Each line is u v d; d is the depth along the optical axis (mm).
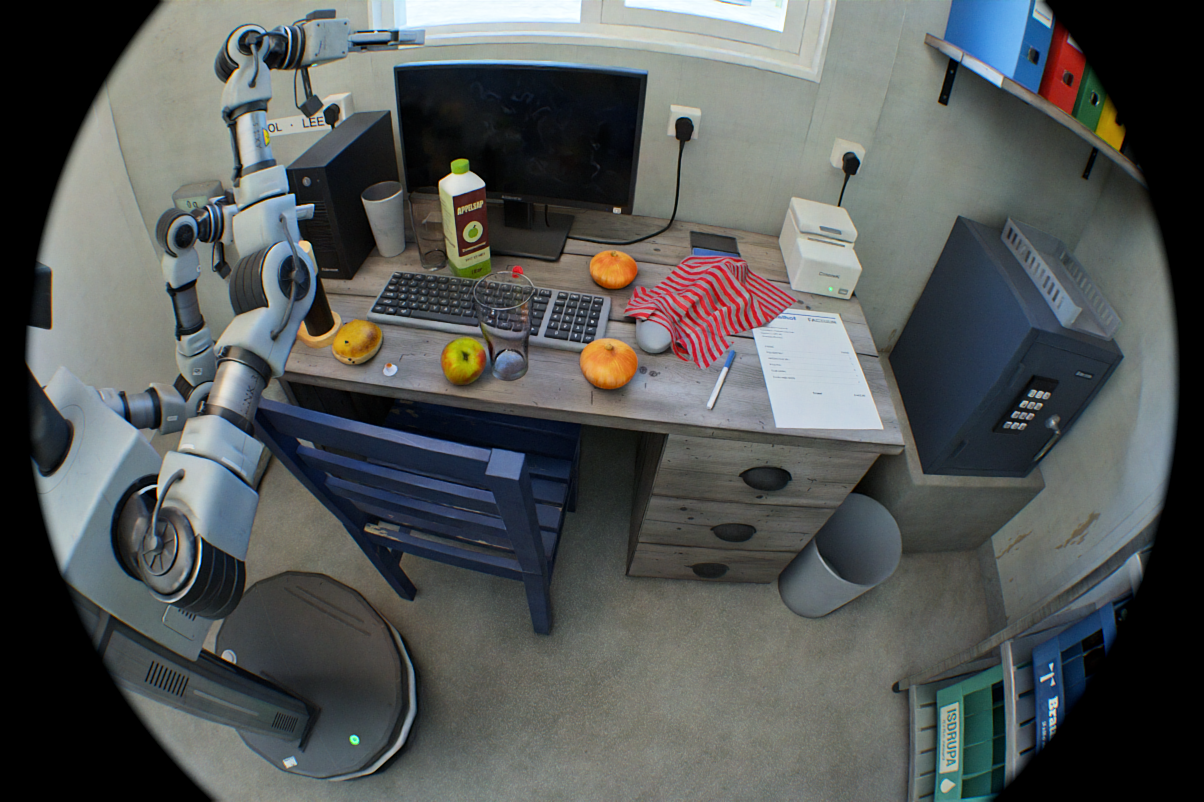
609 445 1675
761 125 1021
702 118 1031
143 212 1264
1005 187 976
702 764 1012
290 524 1369
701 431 809
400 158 1157
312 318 822
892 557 1133
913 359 1266
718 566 1223
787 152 1058
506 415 1154
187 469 362
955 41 704
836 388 871
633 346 908
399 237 1027
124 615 307
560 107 860
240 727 569
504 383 834
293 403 958
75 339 1013
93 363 1121
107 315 1176
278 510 1394
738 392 852
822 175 1084
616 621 1287
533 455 1088
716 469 918
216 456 386
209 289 1533
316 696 836
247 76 421
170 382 1596
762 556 1181
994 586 1254
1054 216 982
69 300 960
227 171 1169
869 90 905
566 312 921
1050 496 1086
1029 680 649
